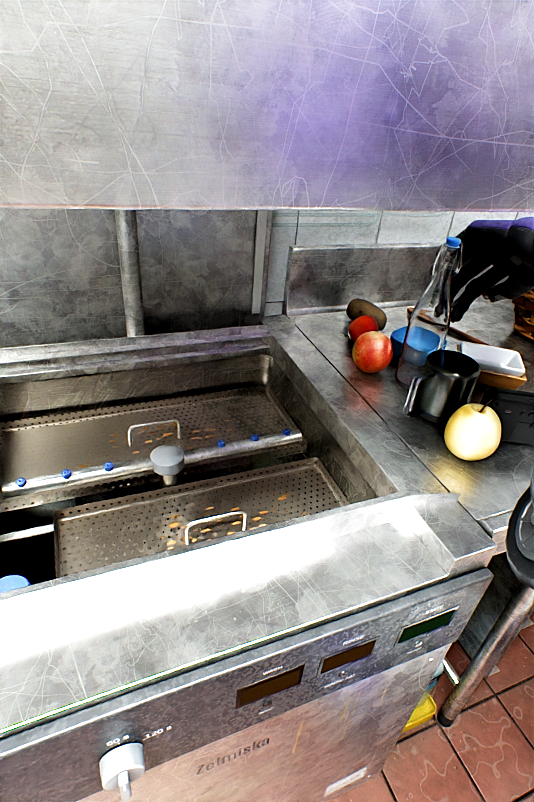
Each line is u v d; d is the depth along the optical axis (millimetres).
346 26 201
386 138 235
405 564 594
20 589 483
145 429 931
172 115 195
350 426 767
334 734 735
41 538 839
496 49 231
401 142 239
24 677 445
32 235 790
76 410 931
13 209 760
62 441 877
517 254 740
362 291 1141
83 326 910
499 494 671
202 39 184
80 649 471
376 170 242
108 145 192
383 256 1107
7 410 876
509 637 1002
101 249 844
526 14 227
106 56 176
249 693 520
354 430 760
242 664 483
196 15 180
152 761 524
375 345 862
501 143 261
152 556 531
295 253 1017
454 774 1174
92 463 838
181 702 472
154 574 519
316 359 936
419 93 228
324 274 1074
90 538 709
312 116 216
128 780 453
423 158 248
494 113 249
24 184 189
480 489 676
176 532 734
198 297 967
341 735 752
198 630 498
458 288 933
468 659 1412
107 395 939
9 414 882
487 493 670
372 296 1161
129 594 523
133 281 846
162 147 200
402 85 223
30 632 479
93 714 433
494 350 948
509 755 1220
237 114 203
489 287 921
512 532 446
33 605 475
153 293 926
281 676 526
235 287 986
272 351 1017
